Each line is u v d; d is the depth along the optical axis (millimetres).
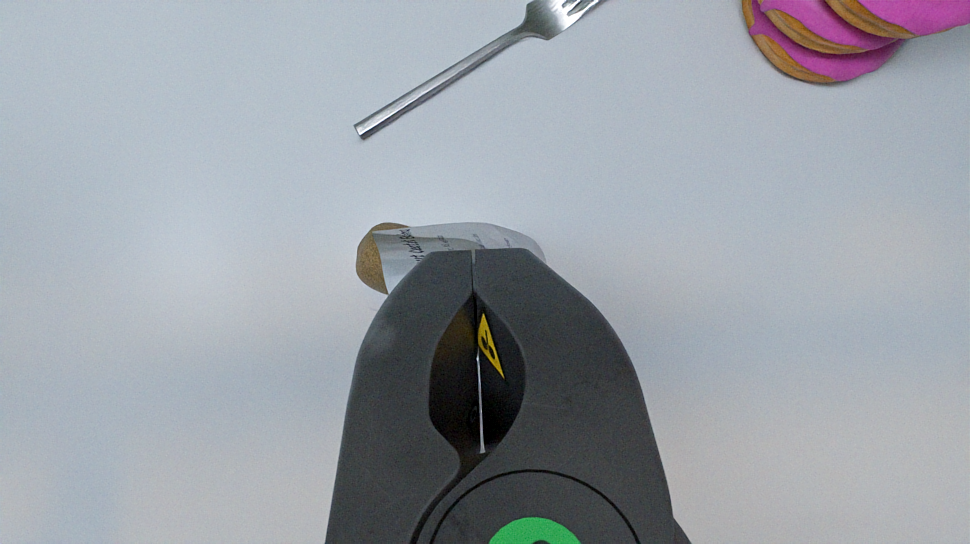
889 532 424
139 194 377
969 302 424
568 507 120
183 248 380
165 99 376
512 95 394
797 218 412
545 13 391
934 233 420
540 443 130
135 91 375
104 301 377
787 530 418
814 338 415
